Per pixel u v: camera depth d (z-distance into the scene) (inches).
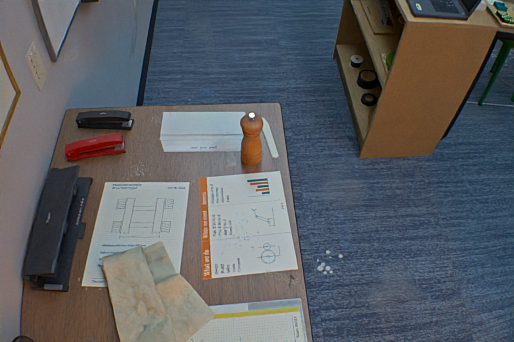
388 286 65.38
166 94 89.89
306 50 100.50
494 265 67.74
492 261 68.20
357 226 71.73
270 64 96.99
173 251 36.74
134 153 43.29
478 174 79.34
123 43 74.07
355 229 71.36
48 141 42.19
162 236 37.59
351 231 71.10
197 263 36.18
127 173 41.73
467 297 64.35
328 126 85.70
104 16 62.62
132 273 34.27
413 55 60.37
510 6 64.50
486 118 88.67
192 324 32.61
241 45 100.91
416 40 58.12
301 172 78.36
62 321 32.54
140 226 38.14
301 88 92.38
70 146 41.95
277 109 47.83
